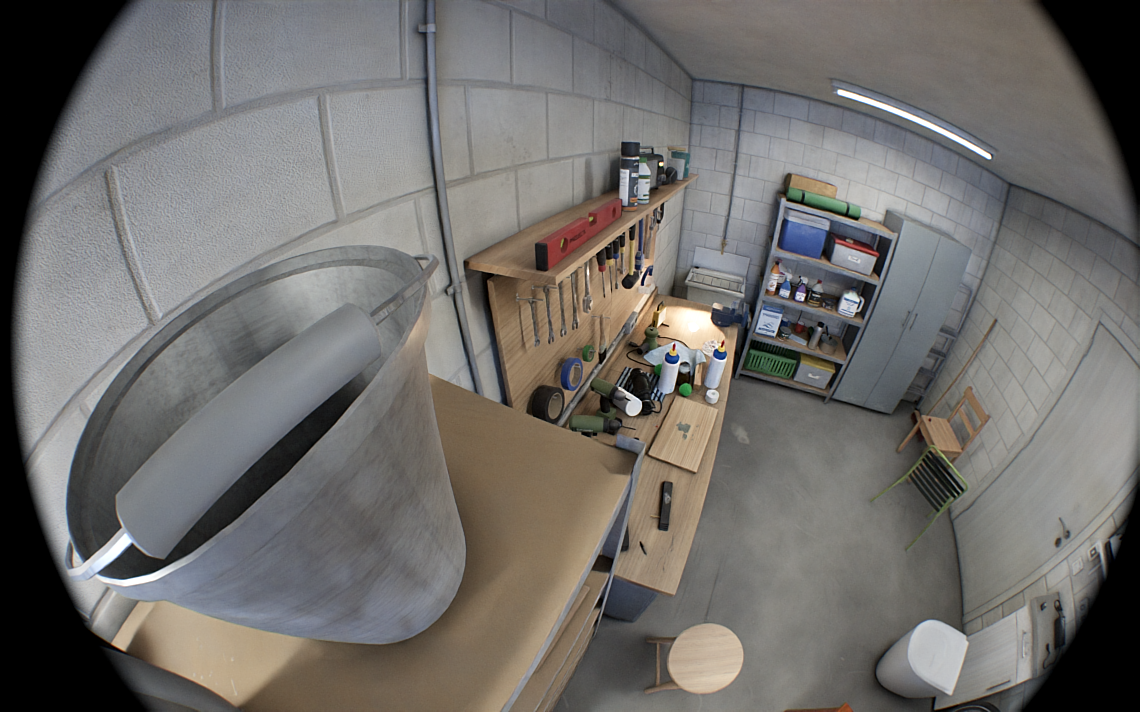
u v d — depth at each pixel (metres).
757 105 2.139
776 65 1.306
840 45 0.728
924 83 0.656
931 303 1.872
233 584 0.054
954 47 0.300
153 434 0.111
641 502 1.207
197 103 0.140
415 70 0.400
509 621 0.230
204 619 0.126
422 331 0.139
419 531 0.160
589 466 0.374
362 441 0.095
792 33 0.793
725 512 2.012
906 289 1.957
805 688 0.945
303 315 0.244
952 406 1.990
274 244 0.311
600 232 0.810
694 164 2.668
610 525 0.332
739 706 0.963
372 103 0.364
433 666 0.184
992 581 0.734
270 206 0.289
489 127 0.608
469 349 0.742
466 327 0.711
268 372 0.057
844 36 0.637
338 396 0.286
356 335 0.077
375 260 0.228
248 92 0.194
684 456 1.358
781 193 2.458
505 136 0.661
